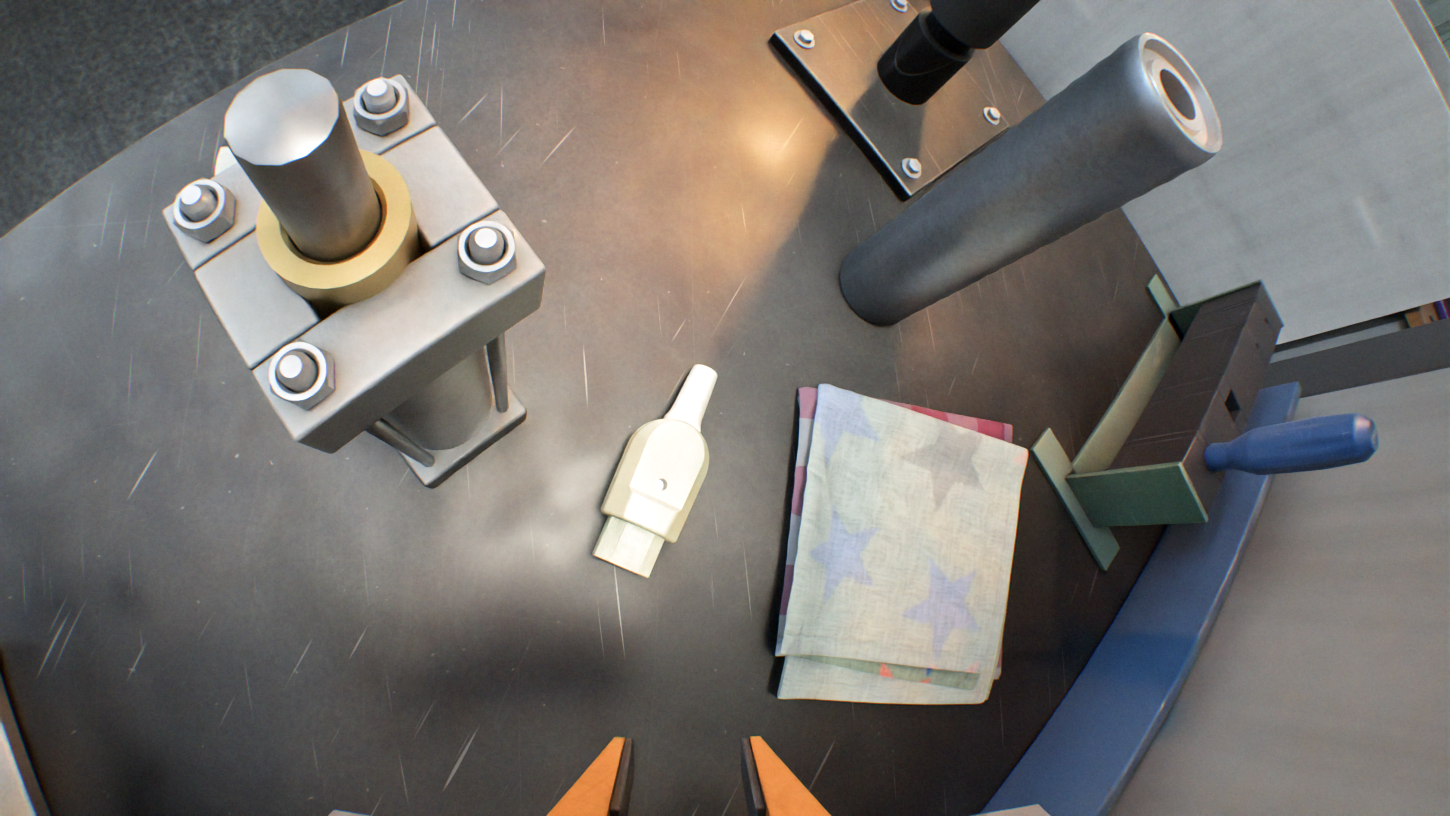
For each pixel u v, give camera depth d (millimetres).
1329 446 222
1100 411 393
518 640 252
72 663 183
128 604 198
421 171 102
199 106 240
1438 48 650
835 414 306
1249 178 1085
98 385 207
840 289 336
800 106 353
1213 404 307
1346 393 375
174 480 214
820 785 282
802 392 310
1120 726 289
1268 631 287
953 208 243
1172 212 1292
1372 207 887
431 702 235
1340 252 994
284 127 62
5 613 174
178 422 218
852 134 358
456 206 104
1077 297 406
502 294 104
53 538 189
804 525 285
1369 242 928
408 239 95
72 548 192
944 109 382
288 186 66
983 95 401
